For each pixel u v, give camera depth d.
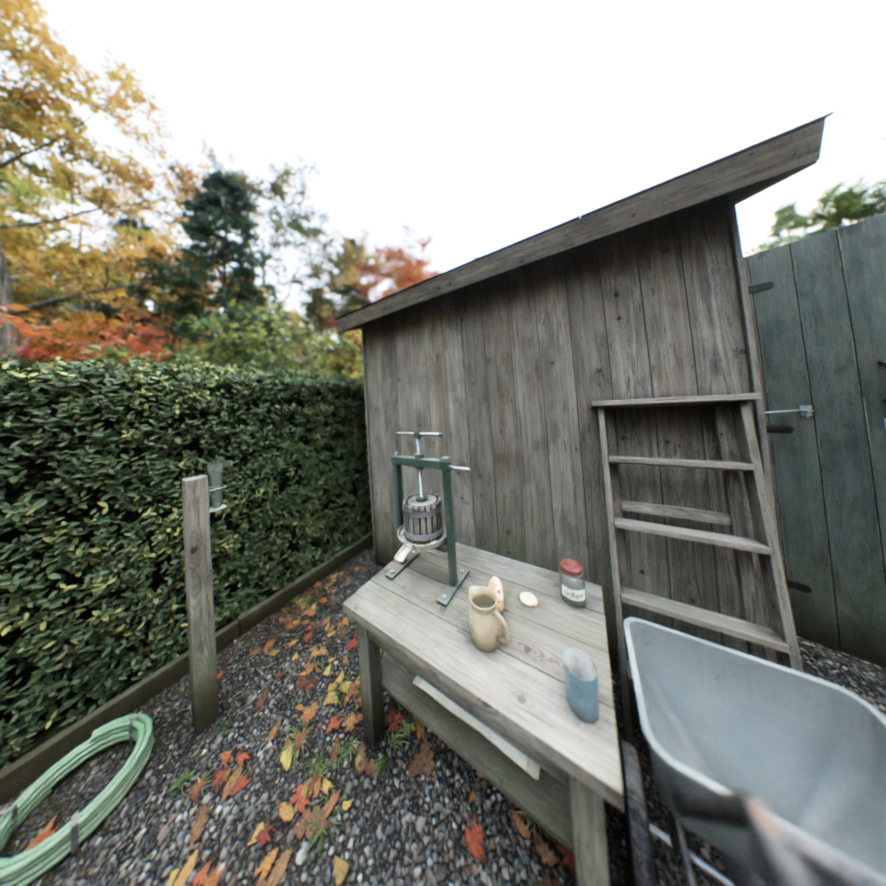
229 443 1.469
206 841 0.634
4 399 0.855
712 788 0.373
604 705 0.518
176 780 0.743
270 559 1.578
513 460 1.229
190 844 0.626
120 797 0.700
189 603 0.879
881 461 0.890
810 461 1.008
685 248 0.863
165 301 7.904
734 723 0.543
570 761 0.442
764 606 0.753
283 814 0.669
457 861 0.585
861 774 0.444
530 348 1.182
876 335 0.893
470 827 0.635
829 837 0.425
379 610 0.818
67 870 0.594
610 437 0.946
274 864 0.595
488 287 1.306
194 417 1.341
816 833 0.436
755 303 1.112
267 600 1.389
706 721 0.562
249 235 8.835
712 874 0.488
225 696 0.981
